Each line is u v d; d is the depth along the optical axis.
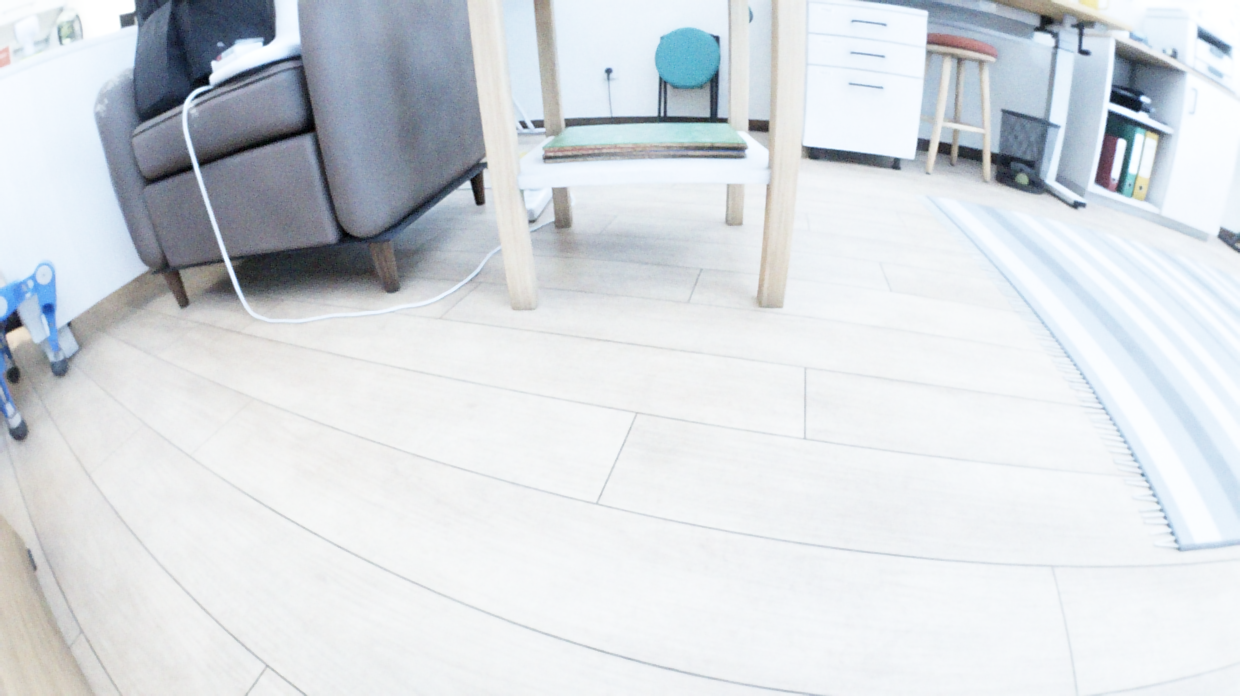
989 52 1.123
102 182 0.714
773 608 0.306
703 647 0.287
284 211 0.678
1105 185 1.275
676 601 0.320
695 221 0.993
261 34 0.721
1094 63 1.079
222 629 0.281
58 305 0.654
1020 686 0.207
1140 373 0.447
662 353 0.587
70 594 0.263
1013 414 0.436
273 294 0.850
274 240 0.710
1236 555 0.185
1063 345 0.526
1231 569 0.178
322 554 0.356
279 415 0.521
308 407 0.533
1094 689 0.178
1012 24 1.262
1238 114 0.677
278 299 0.825
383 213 0.687
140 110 0.584
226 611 0.296
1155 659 0.167
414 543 0.370
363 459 0.456
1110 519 0.292
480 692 0.265
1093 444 0.373
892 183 1.288
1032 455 0.382
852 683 0.247
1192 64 0.754
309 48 0.512
